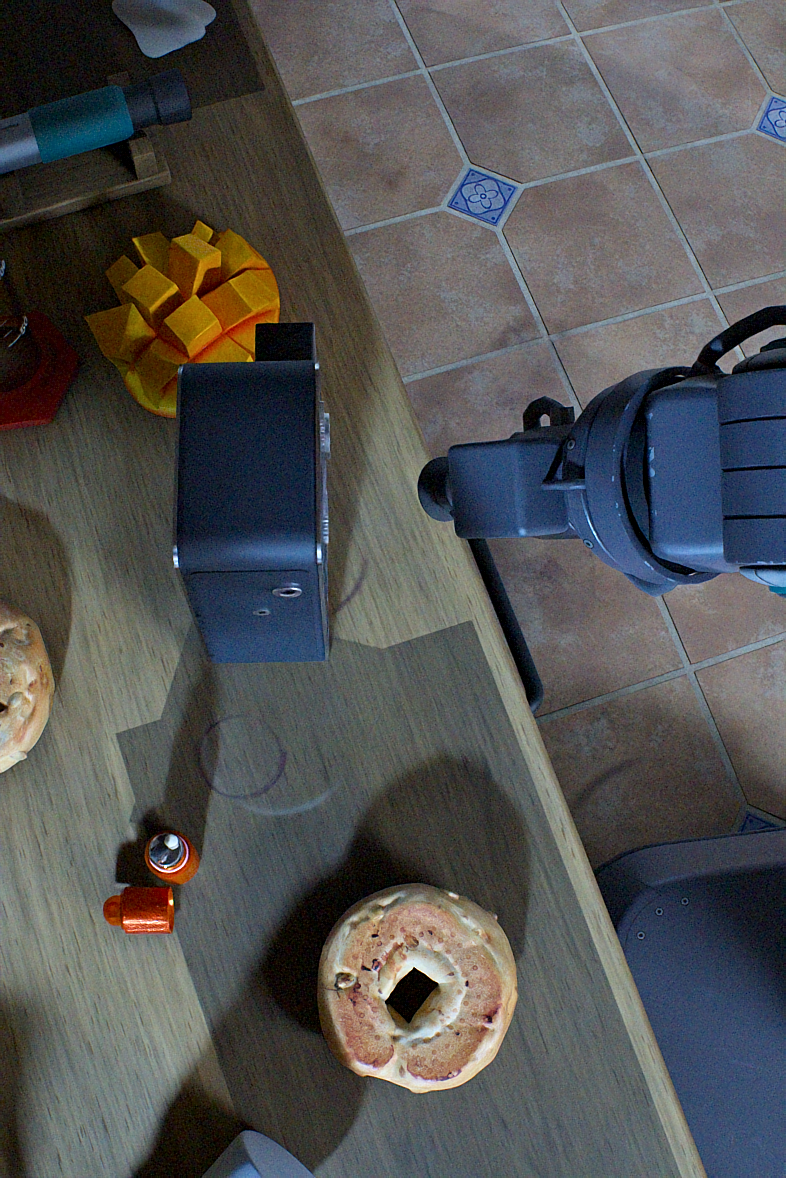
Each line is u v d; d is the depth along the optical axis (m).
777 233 1.841
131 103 0.750
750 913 1.292
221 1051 0.639
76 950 0.652
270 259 0.774
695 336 1.785
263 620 0.629
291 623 0.634
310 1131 0.628
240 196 0.788
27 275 0.769
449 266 1.809
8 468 0.731
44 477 0.730
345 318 0.763
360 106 1.891
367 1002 0.621
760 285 1.813
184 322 0.715
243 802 0.677
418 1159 0.625
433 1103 0.633
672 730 1.618
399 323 1.780
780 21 1.965
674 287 1.808
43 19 0.830
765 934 1.286
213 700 0.693
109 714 0.690
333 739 0.688
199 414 0.577
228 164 0.795
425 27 1.940
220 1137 0.626
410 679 0.699
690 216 1.845
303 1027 0.643
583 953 0.657
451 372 1.760
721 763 1.606
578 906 0.664
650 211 1.846
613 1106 0.634
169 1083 0.633
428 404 1.744
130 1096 0.631
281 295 0.767
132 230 0.779
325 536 0.615
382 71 1.912
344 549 0.720
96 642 0.701
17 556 0.715
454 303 1.792
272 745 0.687
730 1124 1.228
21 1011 0.642
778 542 0.385
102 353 0.754
